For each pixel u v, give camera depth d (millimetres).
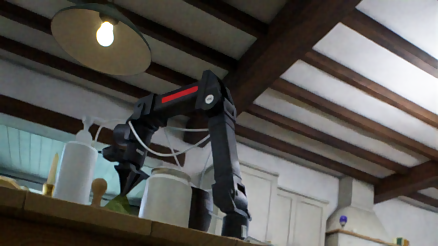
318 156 4695
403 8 2567
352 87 3410
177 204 831
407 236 5775
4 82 3507
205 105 1003
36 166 5255
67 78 3733
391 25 2712
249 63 3002
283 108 3835
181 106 1093
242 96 3324
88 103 3833
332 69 3090
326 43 2940
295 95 3469
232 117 1023
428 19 2630
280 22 2639
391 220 5657
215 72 3410
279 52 2768
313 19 2446
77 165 820
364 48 2948
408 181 4765
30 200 647
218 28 2910
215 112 1014
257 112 3814
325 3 2327
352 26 2641
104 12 1433
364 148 4437
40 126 3632
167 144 4170
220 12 2647
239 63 3188
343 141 4314
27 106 3563
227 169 939
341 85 3399
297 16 2445
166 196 824
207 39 3032
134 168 1121
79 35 1662
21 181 5573
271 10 2697
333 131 4152
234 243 817
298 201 4500
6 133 4357
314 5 2349
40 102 3627
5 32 3200
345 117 3716
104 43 1608
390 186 5005
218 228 3662
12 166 5353
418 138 4107
